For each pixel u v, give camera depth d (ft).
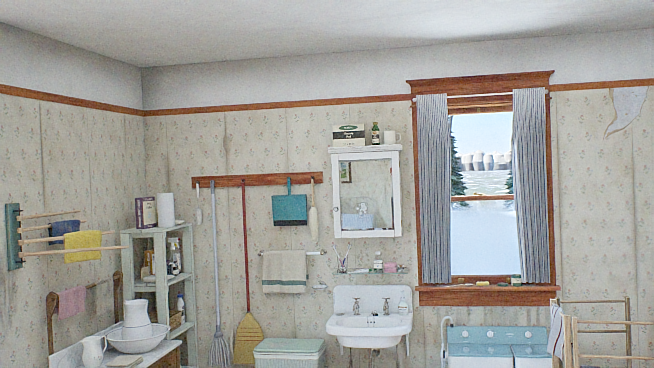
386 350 13.945
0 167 10.018
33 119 10.874
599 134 12.982
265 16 10.505
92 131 12.699
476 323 13.559
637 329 12.947
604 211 13.005
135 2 9.348
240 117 14.437
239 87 14.421
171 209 13.614
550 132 13.100
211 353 14.396
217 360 14.356
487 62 13.365
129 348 11.844
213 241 14.439
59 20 10.212
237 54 13.742
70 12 9.754
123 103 13.985
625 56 12.847
